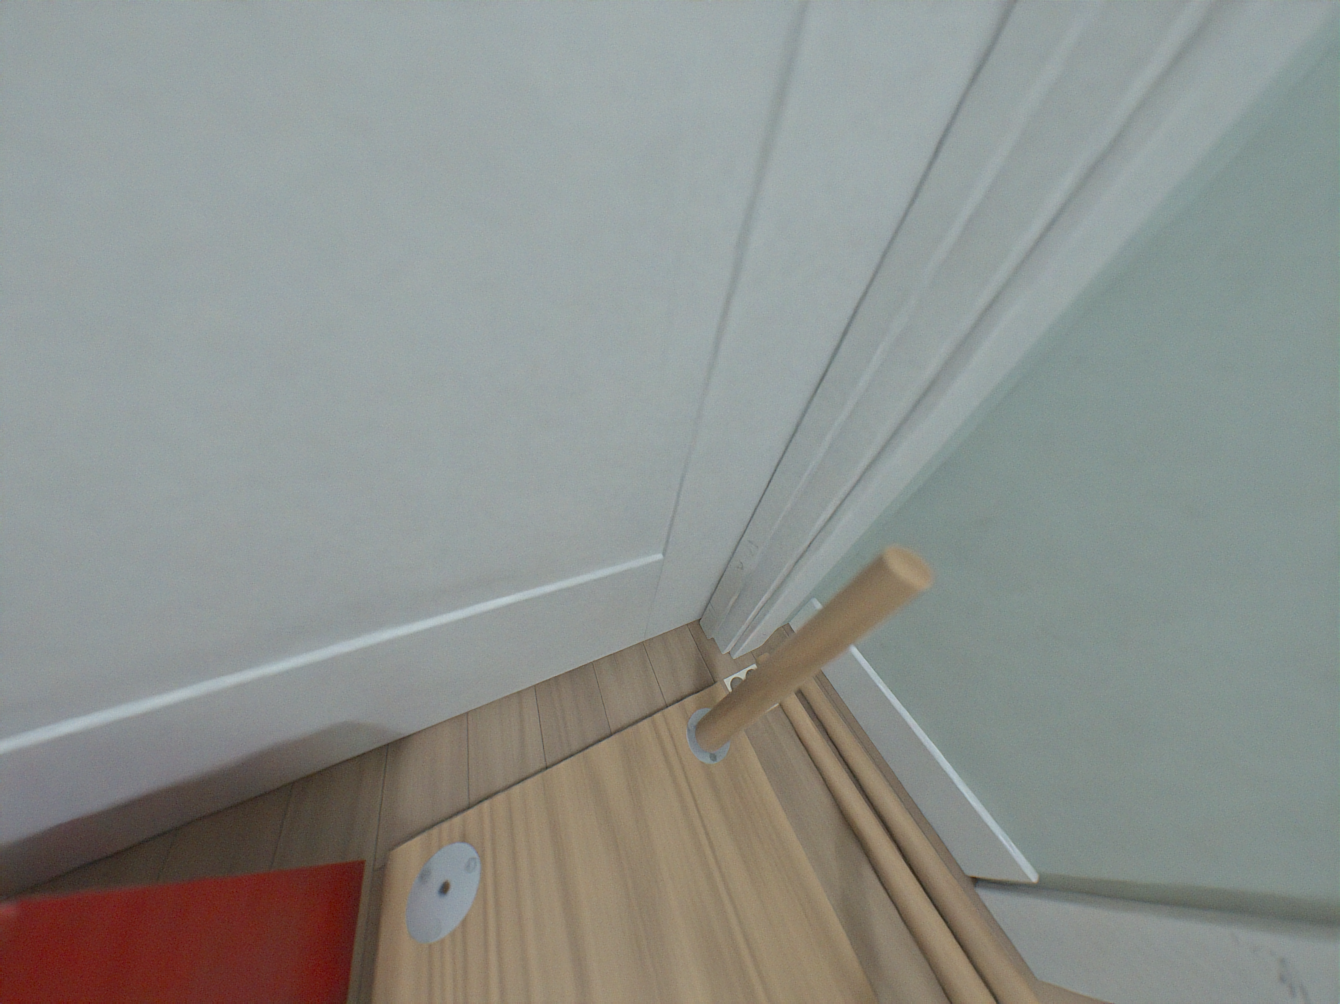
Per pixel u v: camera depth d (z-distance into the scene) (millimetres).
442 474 182
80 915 139
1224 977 228
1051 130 144
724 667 508
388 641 255
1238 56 118
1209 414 203
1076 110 137
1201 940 234
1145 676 244
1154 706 242
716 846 351
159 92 82
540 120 111
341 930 272
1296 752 198
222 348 115
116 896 151
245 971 197
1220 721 219
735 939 308
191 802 289
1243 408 194
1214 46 116
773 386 243
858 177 166
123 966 149
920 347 203
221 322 111
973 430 309
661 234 149
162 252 97
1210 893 235
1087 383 244
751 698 280
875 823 378
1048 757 302
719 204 154
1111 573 249
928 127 164
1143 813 257
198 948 177
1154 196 155
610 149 123
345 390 138
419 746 384
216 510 148
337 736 317
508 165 115
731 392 229
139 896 158
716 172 145
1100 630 260
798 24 122
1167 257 206
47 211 86
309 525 170
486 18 94
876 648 444
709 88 126
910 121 158
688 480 277
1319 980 197
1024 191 154
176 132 86
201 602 174
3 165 80
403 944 278
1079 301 226
